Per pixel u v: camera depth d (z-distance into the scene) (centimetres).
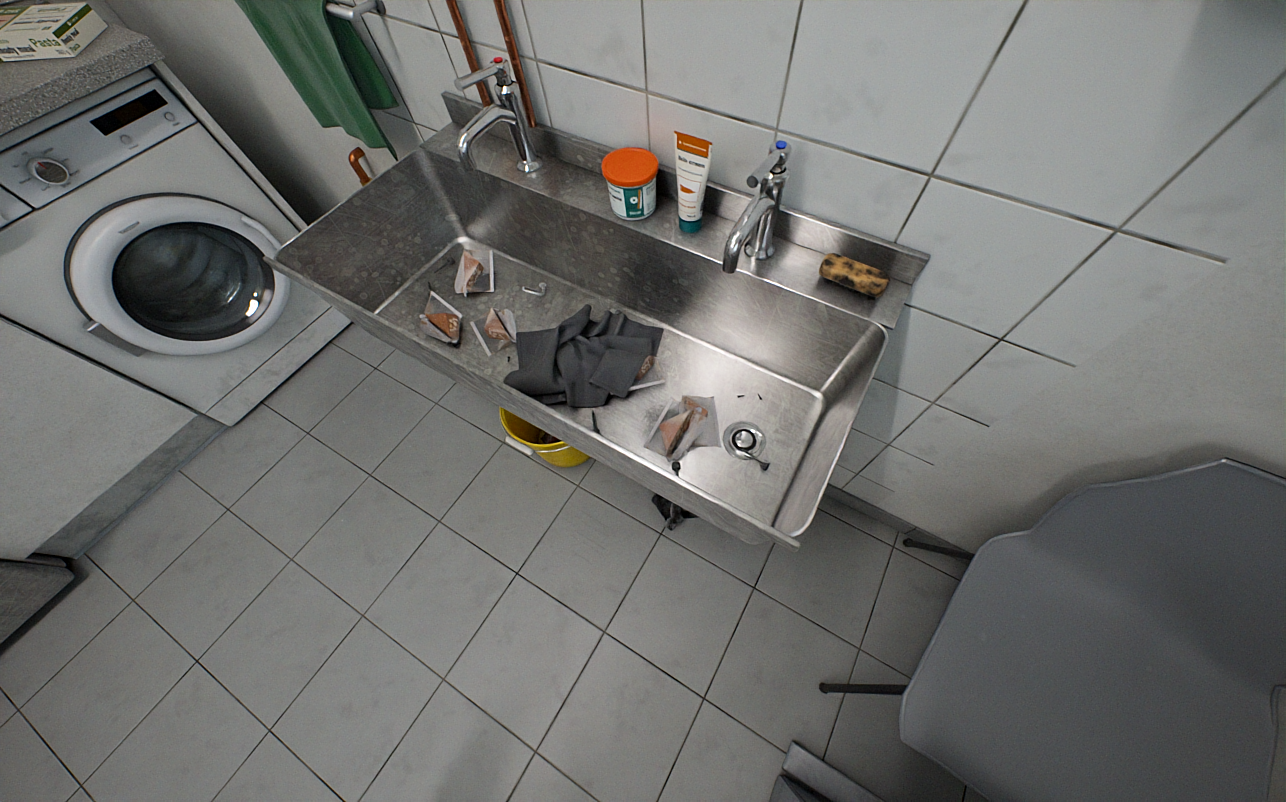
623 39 60.0
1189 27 36.1
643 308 86.0
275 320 144.1
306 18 78.3
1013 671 75.8
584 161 78.9
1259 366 52.3
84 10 94.2
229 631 122.5
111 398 119.0
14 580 115.1
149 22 121.6
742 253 69.3
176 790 106.3
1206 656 73.8
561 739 109.4
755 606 122.6
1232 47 35.8
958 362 73.8
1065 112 43.7
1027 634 78.5
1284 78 35.7
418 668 117.3
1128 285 52.6
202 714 113.4
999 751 70.5
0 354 99.7
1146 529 70.2
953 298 65.2
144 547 133.9
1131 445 69.5
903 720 71.4
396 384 159.6
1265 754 68.3
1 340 99.0
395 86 91.0
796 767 102.7
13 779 107.9
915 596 122.9
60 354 107.6
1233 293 48.2
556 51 66.4
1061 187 48.5
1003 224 54.2
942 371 77.0
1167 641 76.2
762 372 80.7
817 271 67.2
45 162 94.2
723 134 63.4
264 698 114.8
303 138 129.2
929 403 84.7
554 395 77.5
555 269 91.2
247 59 111.2
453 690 114.7
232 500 140.3
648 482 65.0
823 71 51.3
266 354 150.3
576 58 65.7
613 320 86.1
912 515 121.6
